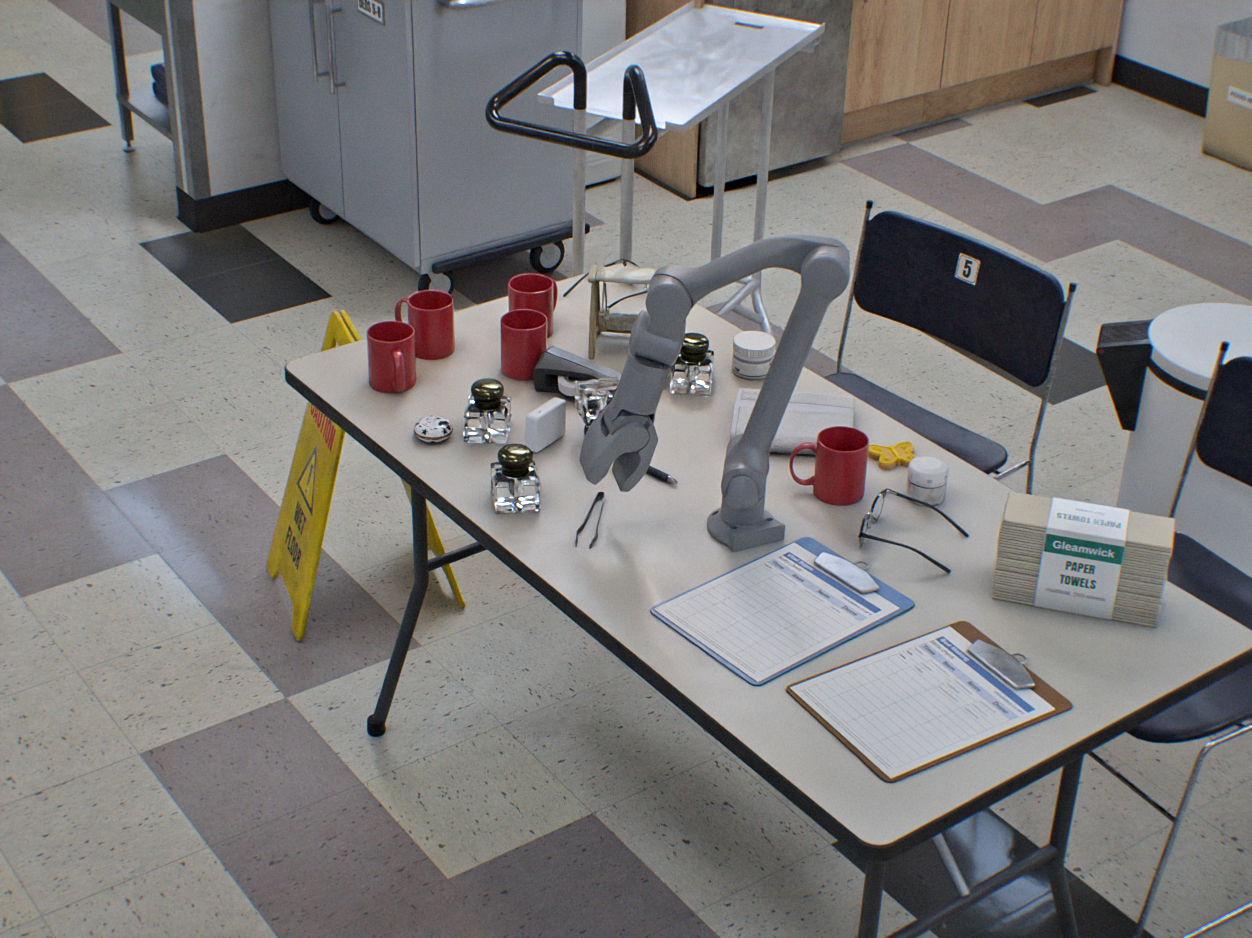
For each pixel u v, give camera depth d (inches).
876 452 122.13
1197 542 135.64
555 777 139.66
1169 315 145.19
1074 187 237.39
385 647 152.76
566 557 111.77
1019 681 101.76
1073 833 135.70
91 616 155.49
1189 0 256.22
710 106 155.69
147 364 192.56
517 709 146.36
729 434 124.48
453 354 133.17
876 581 110.12
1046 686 101.98
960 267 148.09
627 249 158.22
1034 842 134.81
